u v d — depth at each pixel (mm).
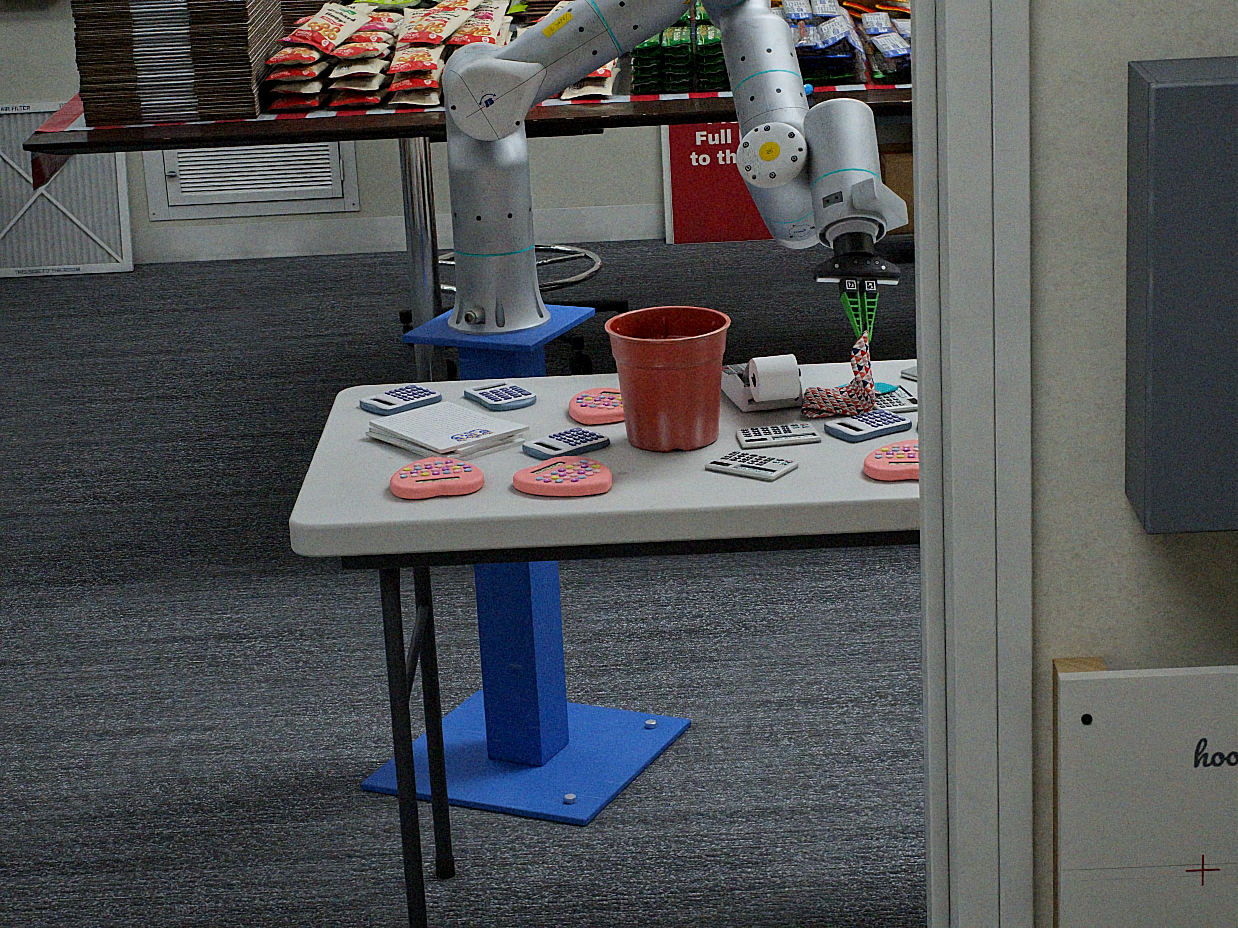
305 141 4835
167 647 4928
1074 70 1757
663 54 4931
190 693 4714
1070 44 1752
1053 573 1867
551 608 4293
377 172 7755
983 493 1836
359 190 7772
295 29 5770
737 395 3655
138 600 5170
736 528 3290
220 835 4163
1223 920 1905
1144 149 1707
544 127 4806
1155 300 1715
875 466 3345
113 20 4863
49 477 5937
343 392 3838
